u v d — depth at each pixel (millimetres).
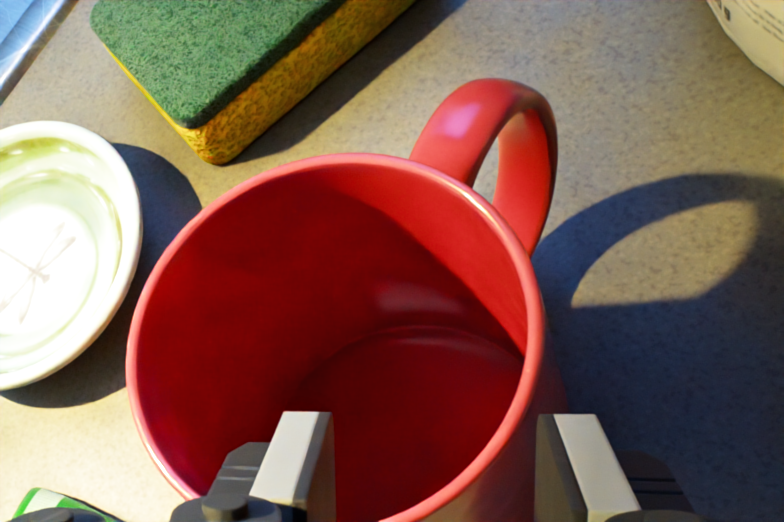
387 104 317
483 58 306
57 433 339
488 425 270
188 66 318
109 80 374
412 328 289
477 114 213
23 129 356
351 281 264
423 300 270
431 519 184
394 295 271
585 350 268
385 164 205
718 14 271
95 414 334
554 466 123
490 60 305
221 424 263
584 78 289
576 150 284
